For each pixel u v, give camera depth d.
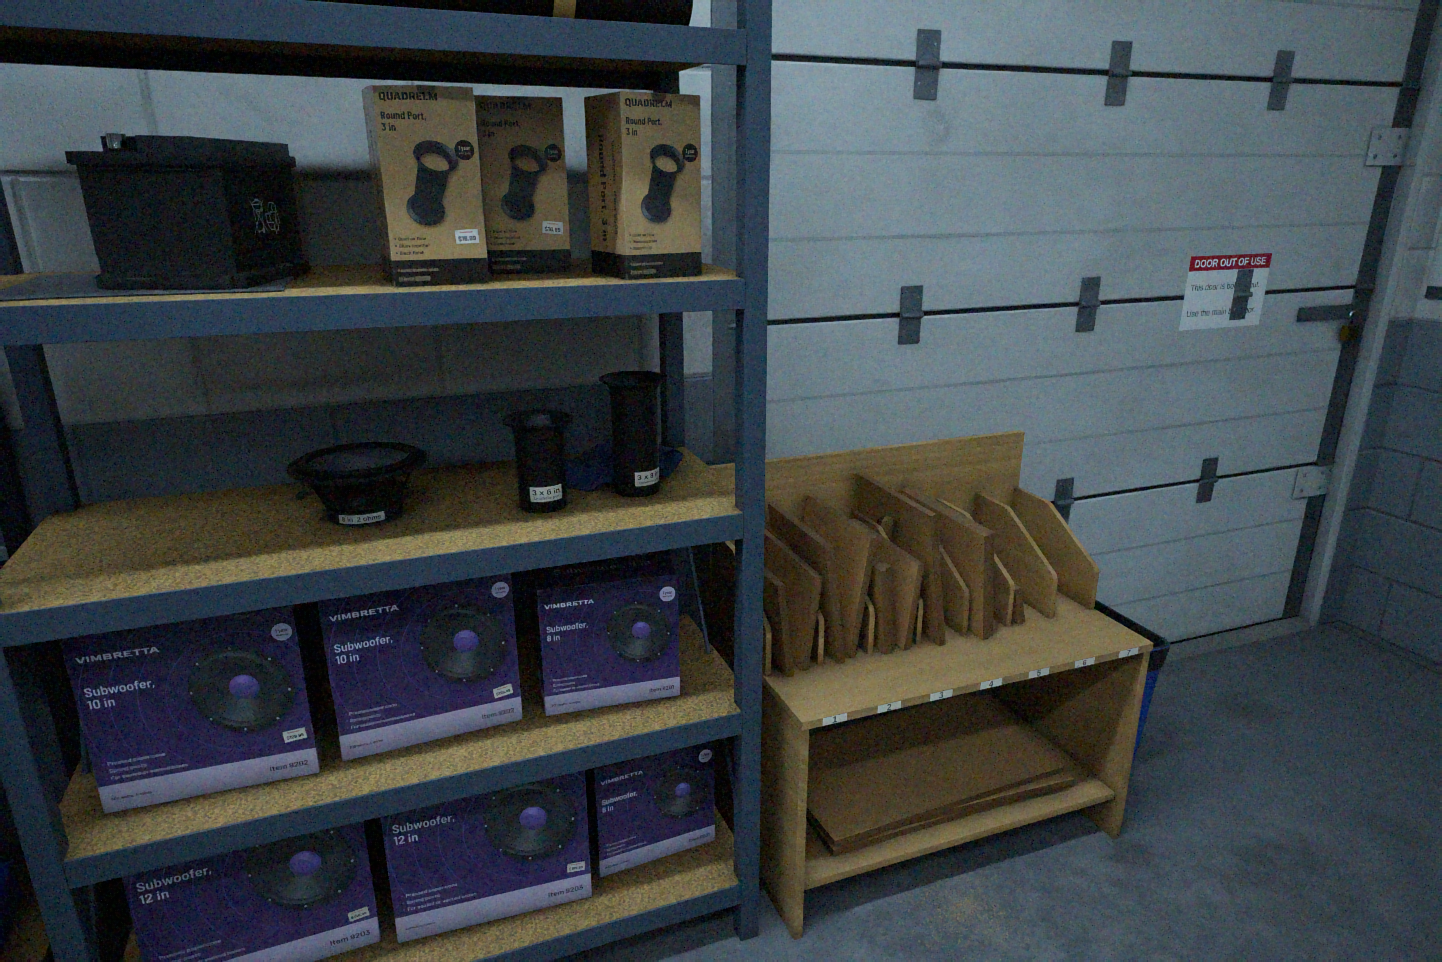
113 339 1.129
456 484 1.668
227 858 1.489
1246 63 2.383
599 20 1.220
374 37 1.133
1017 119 2.188
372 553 1.364
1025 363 2.415
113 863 1.322
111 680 1.338
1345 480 2.935
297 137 1.603
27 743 1.233
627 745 1.583
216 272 1.235
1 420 1.550
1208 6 2.288
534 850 1.674
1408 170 2.680
